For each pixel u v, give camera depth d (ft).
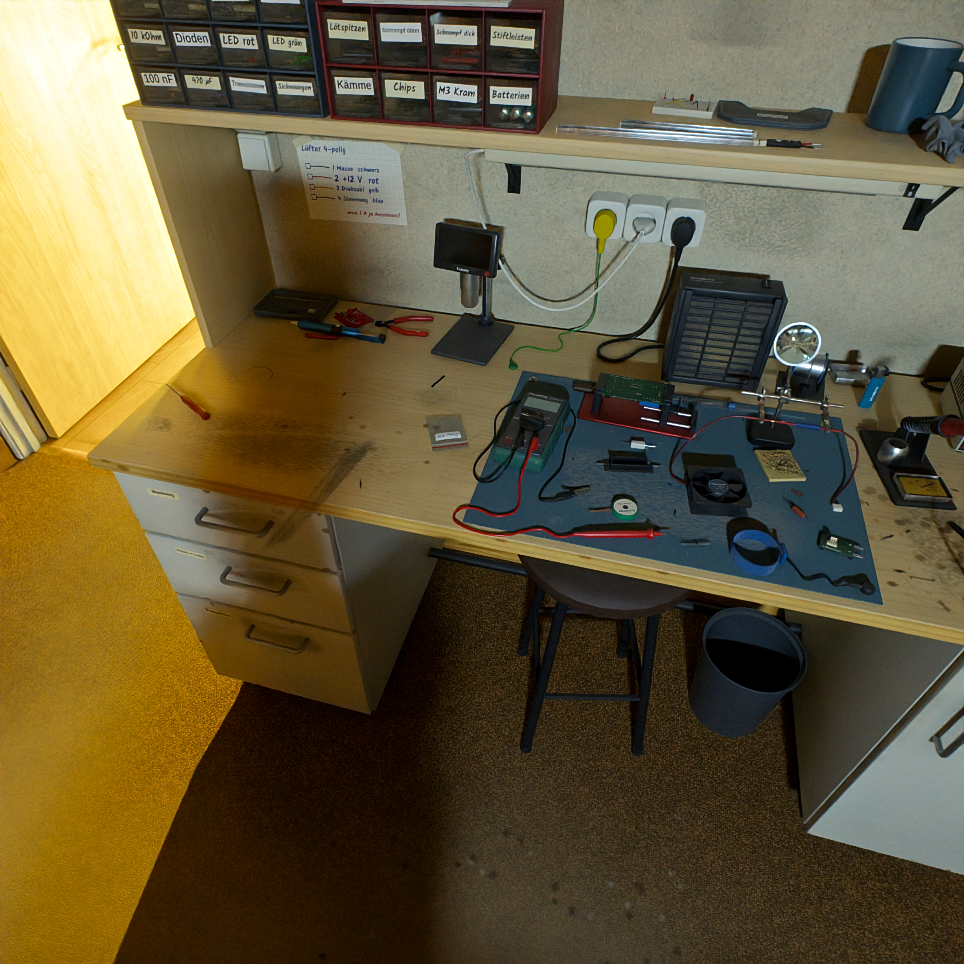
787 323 3.967
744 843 4.307
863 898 4.073
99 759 4.727
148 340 8.595
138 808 4.478
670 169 2.805
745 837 4.334
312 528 3.371
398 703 5.045
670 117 3.024
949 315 3.692
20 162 6.426
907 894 4.089
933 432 3.066
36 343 6.929
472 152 3.044
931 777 3.373
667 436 3.474
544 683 4.236
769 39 3.094
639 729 4.544
